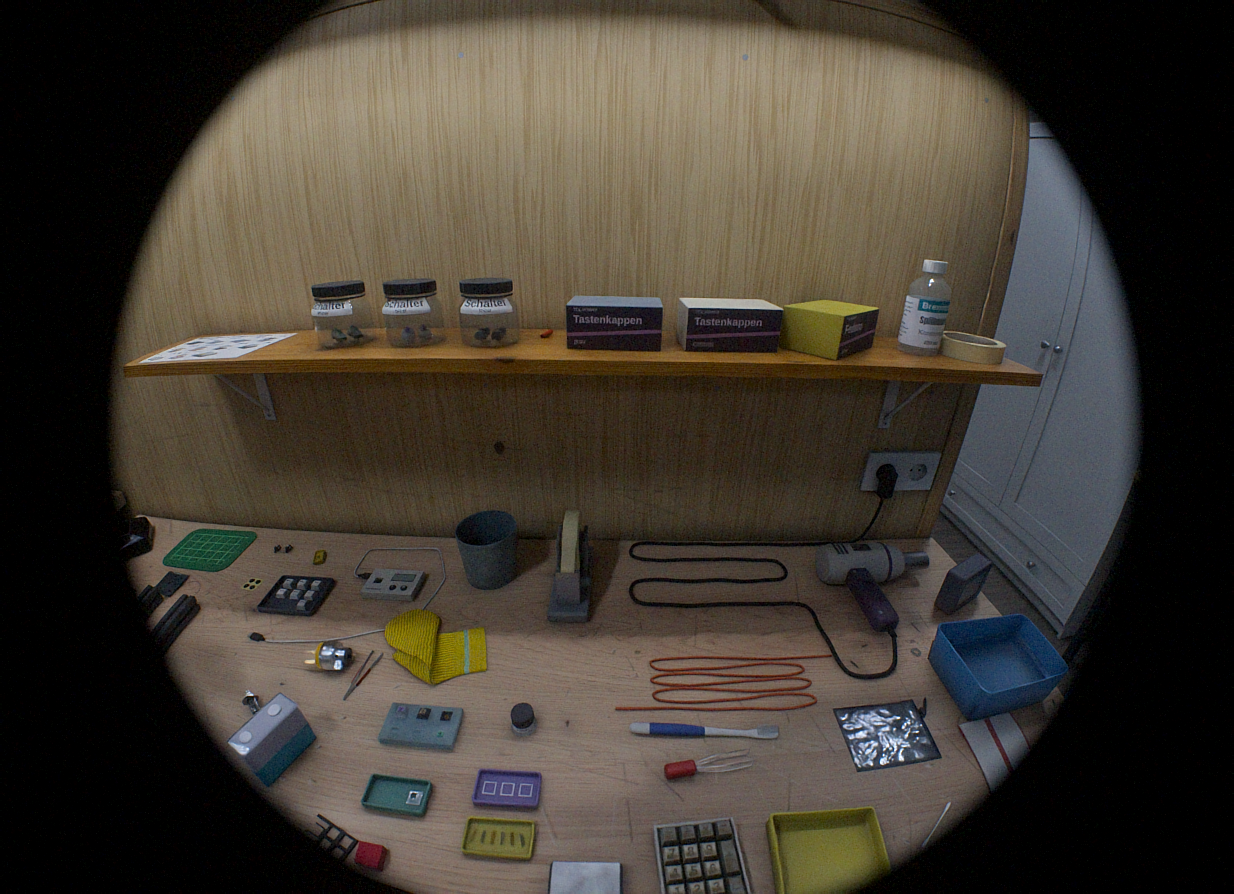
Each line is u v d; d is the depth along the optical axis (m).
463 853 0.398
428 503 0.875
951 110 0.598
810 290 0.716
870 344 0.657
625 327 0.599
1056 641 1.506
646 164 0.641
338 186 0.643
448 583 0.775
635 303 0.608
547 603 0.741
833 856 0.394
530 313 0.728
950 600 0.696
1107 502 1.346
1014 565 1.801
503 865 0.394
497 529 0.823
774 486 0.864
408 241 0.680
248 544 0.831
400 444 0.822
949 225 0.670
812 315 0.594
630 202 0.662
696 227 0.677
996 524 1.939
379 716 0.540
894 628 0.652
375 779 0.461
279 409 0.792
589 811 0.452
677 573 0.813
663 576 0.806
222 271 0.686
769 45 0.573
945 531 2.225
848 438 0.824
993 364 0.607
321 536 0.876
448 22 0.556
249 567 0.774
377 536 0.886
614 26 0.565
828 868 0.382
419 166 0.636
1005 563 1.903
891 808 0.437
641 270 0.703
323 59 0.564
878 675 0.603
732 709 0.568
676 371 0.573
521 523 0.895
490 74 0.588
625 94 0.602
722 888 0.360
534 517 0.889
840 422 0.810
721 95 0.602
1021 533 1.776
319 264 0.689
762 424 0.811
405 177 0.642
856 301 0.722
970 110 0.596
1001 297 0.712
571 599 0.707
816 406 0.797
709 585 0.786
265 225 0.660
